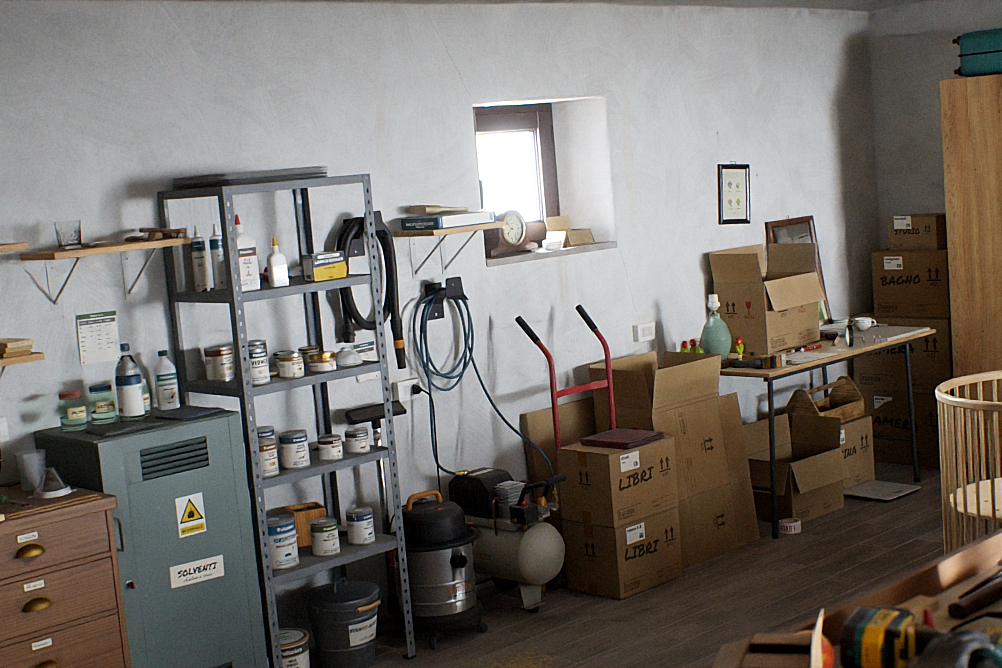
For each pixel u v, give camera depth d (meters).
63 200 4.923
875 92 8.186
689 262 7.166
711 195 7.263
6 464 4.816
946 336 7.613
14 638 4.270
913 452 7.474
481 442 6.259
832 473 6.999
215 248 5.174
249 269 5.013
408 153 5.937
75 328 4.969
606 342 6.319
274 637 5.047
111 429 4.732
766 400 7.622
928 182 8.031
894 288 7.831
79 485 4.683
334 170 5.691
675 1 6.847
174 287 5.209
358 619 5.339
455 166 6.113
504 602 6.074
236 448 4.903
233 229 4.881
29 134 4.829
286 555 5.129
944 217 7.697
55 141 4.893
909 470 7.773
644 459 6.032
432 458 6.078
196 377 5.299
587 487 6.005
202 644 4.836
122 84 5.059
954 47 7.791
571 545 6.119
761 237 7.551
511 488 5.860
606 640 5.494
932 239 7.684
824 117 7.901
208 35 5.283
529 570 5.750
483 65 6.200
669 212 7.047
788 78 7.670
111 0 5.009
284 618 5.597
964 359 7.375
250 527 4.951
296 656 5.195
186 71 5.228
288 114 5.536
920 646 2.305
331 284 5.167
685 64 7.094
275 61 5.485
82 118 4.960
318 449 5.464
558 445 6.121
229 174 4.909
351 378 5.779
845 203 8.058
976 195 7.196
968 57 7.188
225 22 5.331
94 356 5.013
